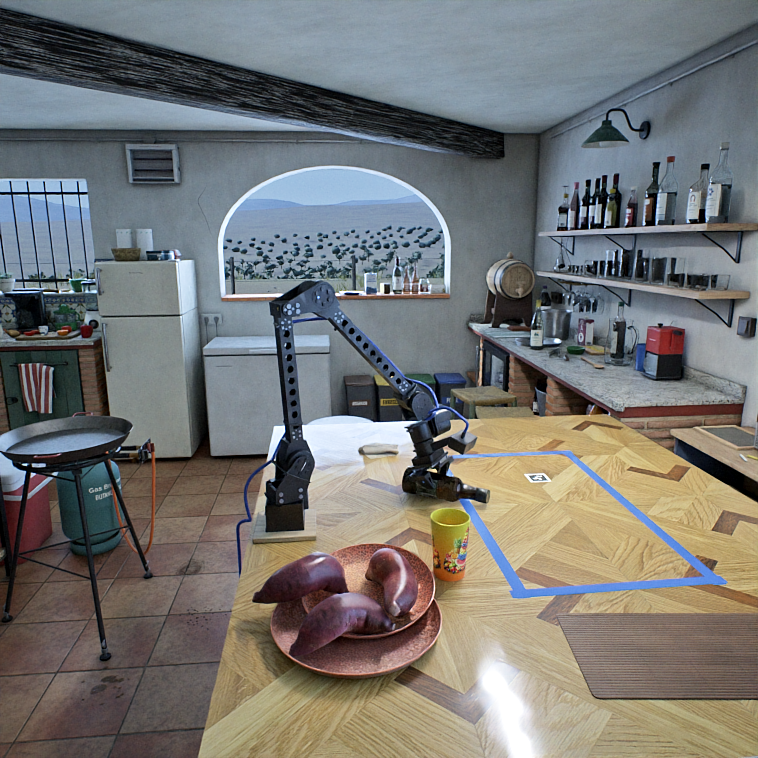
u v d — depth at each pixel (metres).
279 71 2.987
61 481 3.003
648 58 2.817
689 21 2.346
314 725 0.851
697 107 2.757
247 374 4.310
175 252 4.410
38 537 3.171
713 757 0.794
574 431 2.162
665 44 2.618
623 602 1.136
